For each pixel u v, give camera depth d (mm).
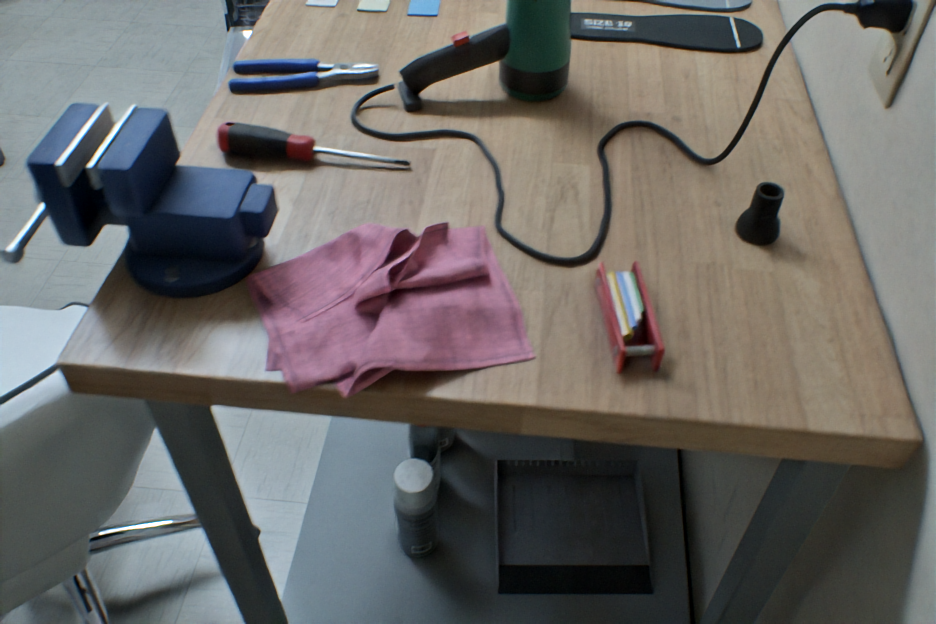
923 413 649
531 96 937
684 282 744
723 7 1105
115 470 891
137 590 1472
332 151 851
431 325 675
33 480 802
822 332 704
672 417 640
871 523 725
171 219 688
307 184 833
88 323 696
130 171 646
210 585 1481
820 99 950
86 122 687
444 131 893
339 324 688
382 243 732
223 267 722
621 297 693
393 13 1089
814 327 708
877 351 690
